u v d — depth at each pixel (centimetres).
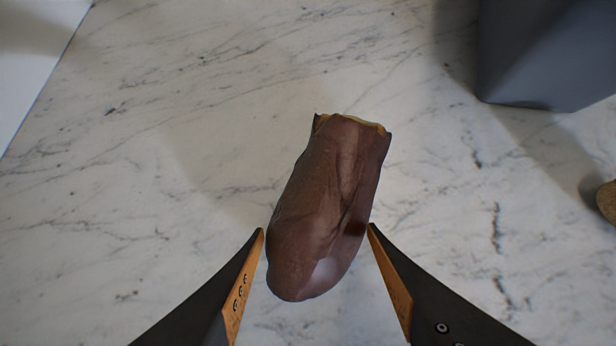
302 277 14.4
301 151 22.8
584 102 19.6
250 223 21.3
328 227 15.0
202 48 27.0
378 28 26.0
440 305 9.0
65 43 28.3
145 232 21.8
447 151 21.8
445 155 21.7
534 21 15.1
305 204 15.8
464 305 8.9
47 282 21.2
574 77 17.6
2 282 21.5
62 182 23.7
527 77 18.2
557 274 18.6
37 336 20.0
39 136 25.4
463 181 21.0
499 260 19.1
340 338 18.4
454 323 8.2
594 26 13.5
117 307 20.2
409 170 21.6
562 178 20.5
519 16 17.2
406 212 20.6
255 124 24.0
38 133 25.5
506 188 20.6
